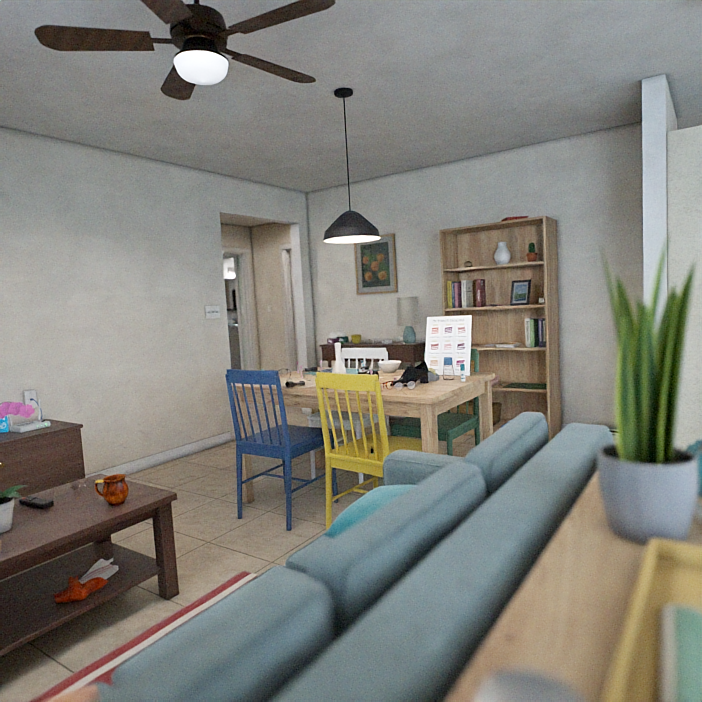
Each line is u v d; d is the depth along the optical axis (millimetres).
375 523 916
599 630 649
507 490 1128
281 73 2279
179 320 4447
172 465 4231
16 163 3413
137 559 2339
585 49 2715
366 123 3657
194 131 3625
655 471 827
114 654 1896
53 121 3298
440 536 1004
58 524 1984
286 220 5541
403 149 4341
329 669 607
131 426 4087
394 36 2471
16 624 1890
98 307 3867
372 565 832
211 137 3771
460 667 655
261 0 2122
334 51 2586
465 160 4749
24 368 3456
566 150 4269
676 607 653
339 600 787
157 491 2290
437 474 1152
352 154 4405
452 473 1153
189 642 615
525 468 1264
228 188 4885
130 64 2603
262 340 8090
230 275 10232
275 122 3537
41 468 3129
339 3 2174
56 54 2464
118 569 2238
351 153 4374
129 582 2142
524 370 4633
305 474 3822
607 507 898
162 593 2265
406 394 2593
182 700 544
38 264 3525
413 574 807
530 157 4431
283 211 5502
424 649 634
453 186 4838
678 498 827
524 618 681
